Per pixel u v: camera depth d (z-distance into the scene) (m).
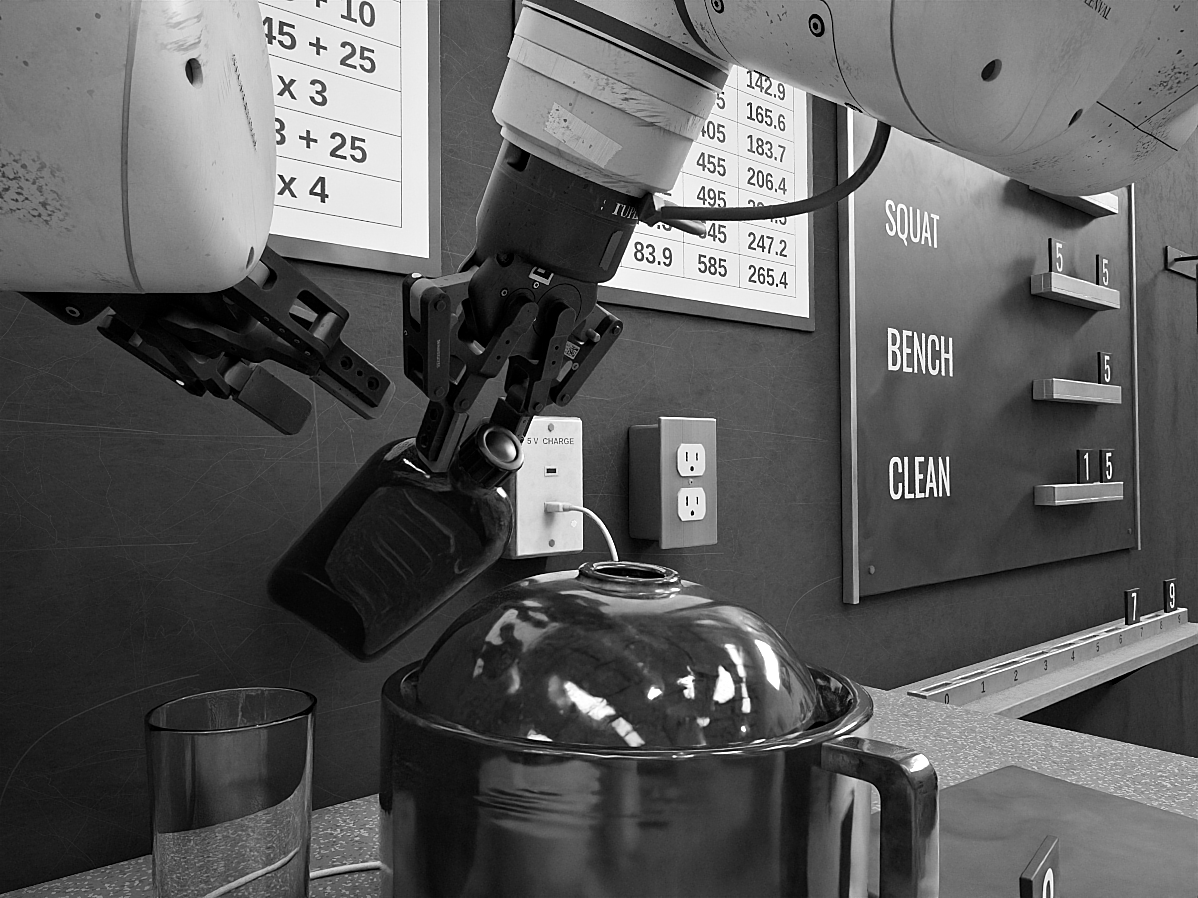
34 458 0.516
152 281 0.226
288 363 0.399
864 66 0.283
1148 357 1.646
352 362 0.409
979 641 1.222
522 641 0.342
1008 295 1.270
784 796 0.302
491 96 0.724
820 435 0.999
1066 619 1.401
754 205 0.927
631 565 0.411
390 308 0.663
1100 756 0.713
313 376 0.405
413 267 0.672
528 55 0.388
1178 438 1.740
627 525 0.811
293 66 0.615
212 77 0.208
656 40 0.369
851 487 1.011
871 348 1.046
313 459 0.623
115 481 0.543
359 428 0.646
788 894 0.303
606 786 0.289
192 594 0.570
